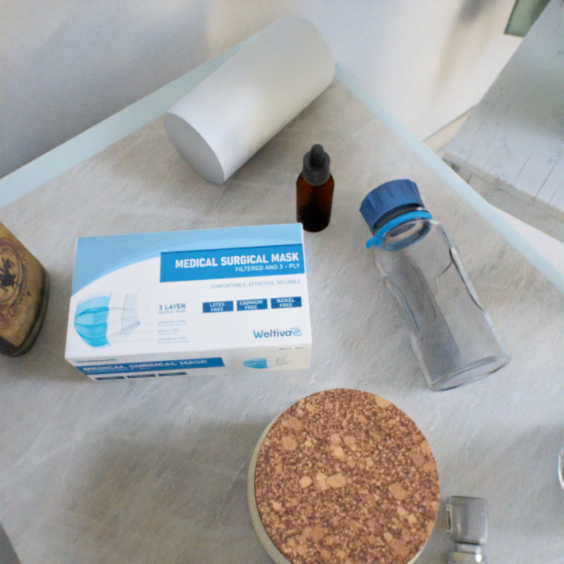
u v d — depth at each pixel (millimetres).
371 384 459
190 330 408
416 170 543
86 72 670
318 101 580
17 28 577
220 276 424
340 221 522
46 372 470
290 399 456
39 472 437
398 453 311
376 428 317
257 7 764
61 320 488
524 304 485
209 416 452
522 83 673
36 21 584
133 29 666
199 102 480
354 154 552
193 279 424
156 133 568
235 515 422
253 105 490
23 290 440
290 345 405
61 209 534
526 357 466
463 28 1173
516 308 483
